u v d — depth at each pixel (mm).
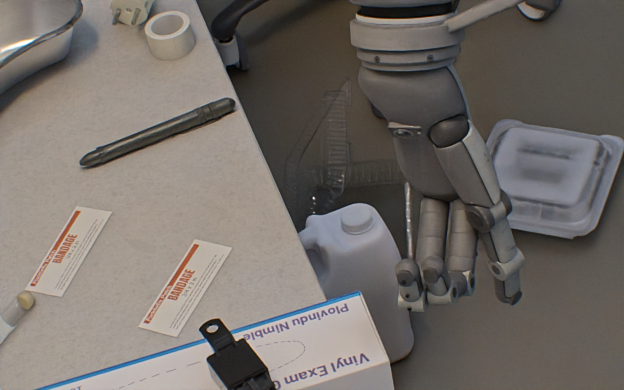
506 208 895
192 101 1336
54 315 1172
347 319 962
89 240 1226
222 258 1190
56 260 1214
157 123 1322
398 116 875
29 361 1141
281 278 1166
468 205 894
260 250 1191
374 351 940
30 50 1358
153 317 1154
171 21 1398
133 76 1375
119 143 1289
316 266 2065
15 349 1152
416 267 861
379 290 2086
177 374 949
